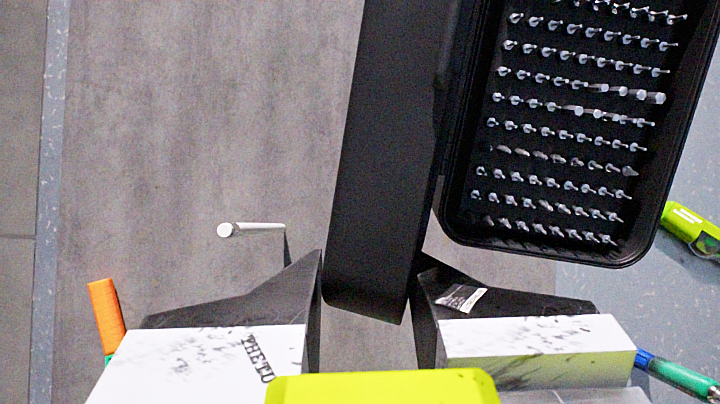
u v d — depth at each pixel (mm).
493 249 250
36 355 403
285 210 407
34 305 404
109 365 93
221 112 409
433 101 121
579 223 260
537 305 112
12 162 1202
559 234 248
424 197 127
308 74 410
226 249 406
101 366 402
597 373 97
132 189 406
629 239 263
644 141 264
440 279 130
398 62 121
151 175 406
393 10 119
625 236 267
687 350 409
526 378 97
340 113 410
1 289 1194
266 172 408
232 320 109
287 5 412
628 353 95
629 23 235
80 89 408
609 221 260
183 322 108
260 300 119
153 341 99
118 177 406
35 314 403
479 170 246
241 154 408
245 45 410
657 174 249
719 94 415
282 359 94
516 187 255
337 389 72
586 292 410
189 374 91
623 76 241
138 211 406
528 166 252
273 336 100
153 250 405
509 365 95
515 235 273
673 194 413
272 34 411
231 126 408
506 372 96
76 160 406
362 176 129
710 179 413
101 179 406
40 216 406
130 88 408
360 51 123
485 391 73
